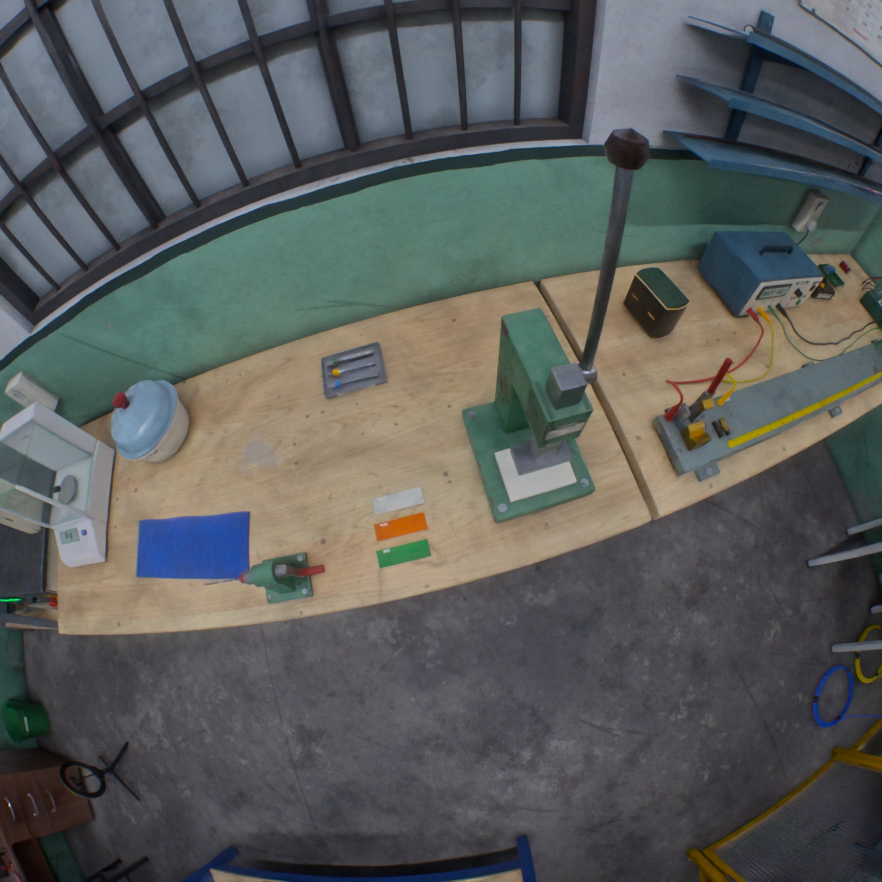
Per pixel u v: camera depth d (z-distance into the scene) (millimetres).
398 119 577
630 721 1124
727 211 816
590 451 742
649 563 1403
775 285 741
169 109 400
